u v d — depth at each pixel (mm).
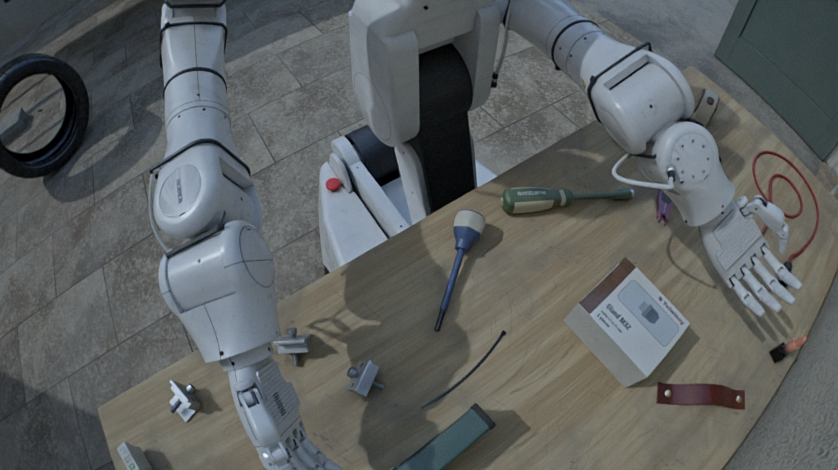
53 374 1191
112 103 2050
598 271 558
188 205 340
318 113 1834
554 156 672
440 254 583
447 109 669
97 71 2298
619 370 458
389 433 458
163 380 491
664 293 533
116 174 1723
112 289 1392
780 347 446
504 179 649
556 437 444
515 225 603
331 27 2243
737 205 402
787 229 364
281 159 1695
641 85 384
